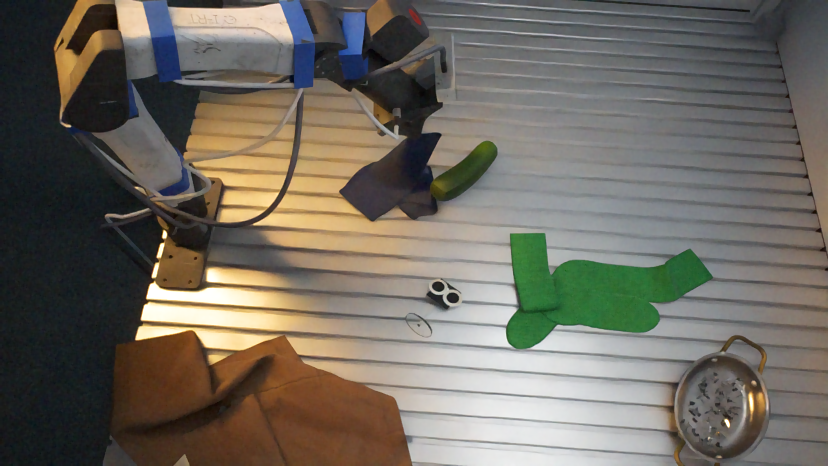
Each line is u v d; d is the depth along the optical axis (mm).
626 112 1106
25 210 1845
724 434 872
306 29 662
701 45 1177
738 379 896
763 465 867
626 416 880
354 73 710
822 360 920
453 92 749
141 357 900
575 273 969
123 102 626
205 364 869
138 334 917
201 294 945
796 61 1114
